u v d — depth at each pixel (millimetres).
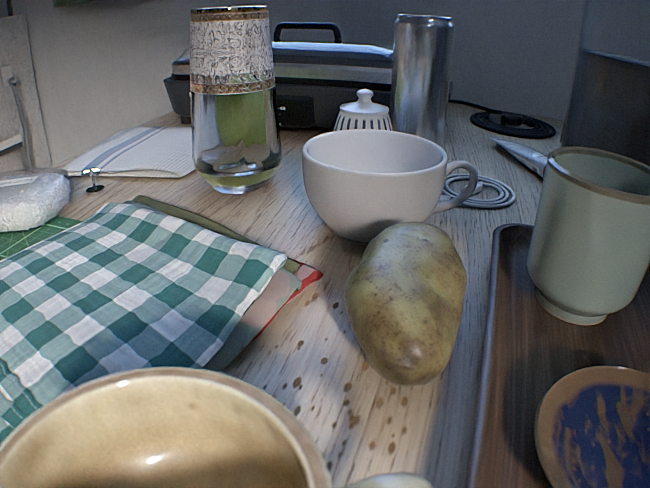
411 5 669
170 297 222
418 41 376
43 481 109
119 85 917
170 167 410
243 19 304
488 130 576
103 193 385
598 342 210
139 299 218
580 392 168
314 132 544
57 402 113
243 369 206
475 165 451
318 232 322
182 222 272
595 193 180
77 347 185
